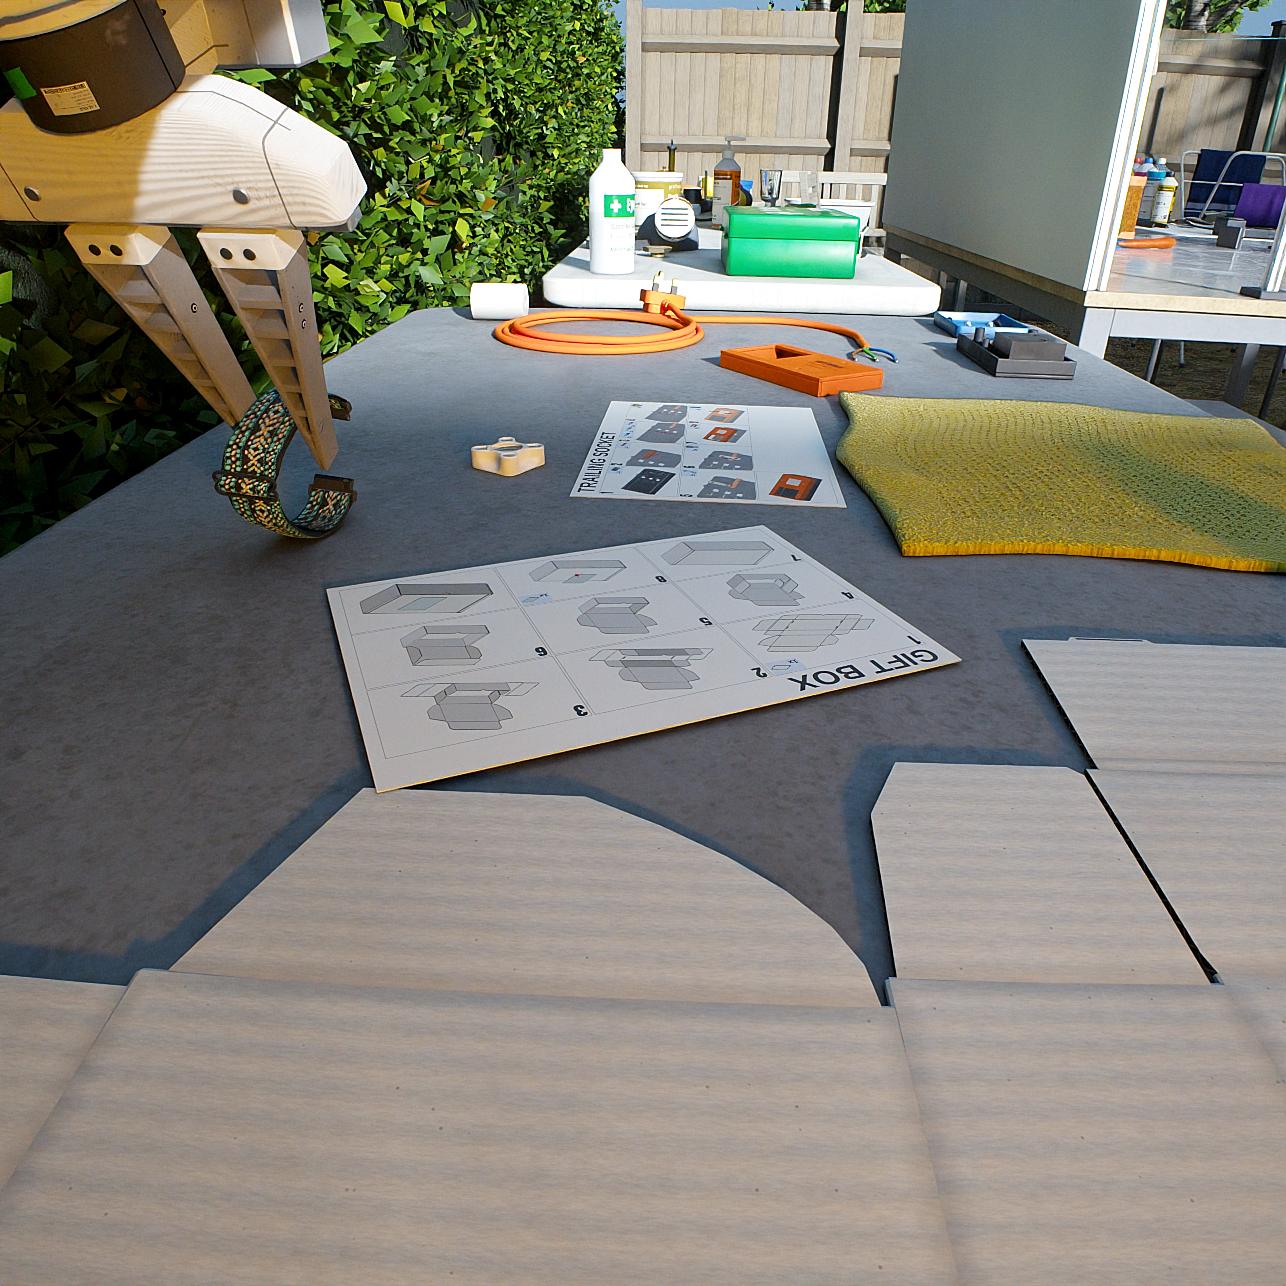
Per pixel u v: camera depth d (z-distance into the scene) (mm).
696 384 717
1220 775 265
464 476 508
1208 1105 169
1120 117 1221
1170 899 219
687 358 808
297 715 293
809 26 5589
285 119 271
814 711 299
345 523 443
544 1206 153
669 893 221
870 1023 188
